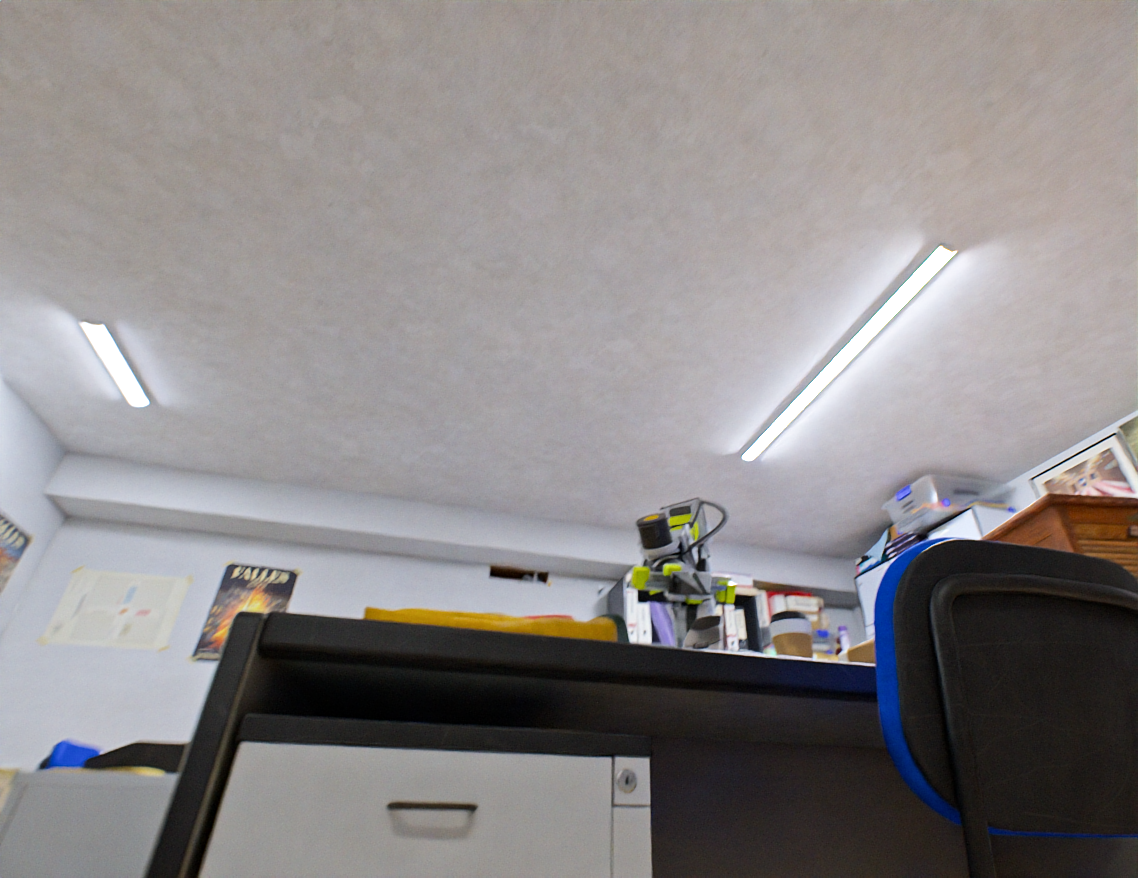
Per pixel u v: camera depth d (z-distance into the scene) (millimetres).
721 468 3556
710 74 1704
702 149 1892
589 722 1067
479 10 1579
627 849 615
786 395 2953
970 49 1641
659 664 710
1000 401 2972
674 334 2599
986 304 2429
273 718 586
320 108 1800
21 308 2521
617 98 1764
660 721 1047
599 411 3086
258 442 3380
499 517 4047
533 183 2000
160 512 3544
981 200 2031
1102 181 1967
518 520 4074
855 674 777
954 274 2301
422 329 2594
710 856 1119
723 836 1143
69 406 3112
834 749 1293
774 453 3407
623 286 2374
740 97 1757
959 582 645
